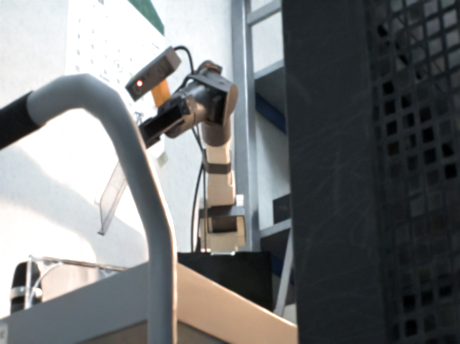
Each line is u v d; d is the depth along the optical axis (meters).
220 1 2.230
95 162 1.682
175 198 1.876
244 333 0.901
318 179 0.600
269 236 2.043
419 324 0.531
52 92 0.823
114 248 1.673
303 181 0.607
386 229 0.563
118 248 1.683
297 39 0.646
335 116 0.605
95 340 0.905
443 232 0.538
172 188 1.875
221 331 0.868
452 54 0.999
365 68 0.603
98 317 0.847
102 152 1.706
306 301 0.579
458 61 1.013
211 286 0.870
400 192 0.770
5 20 1.561
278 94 2.256
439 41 0.968
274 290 2.137
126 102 1.803
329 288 0.571
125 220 1.719
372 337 0.542
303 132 0.619
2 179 1.471
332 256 0.576
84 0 1.761
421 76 0.758
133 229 1.734
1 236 1.442
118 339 0.904
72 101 0.815
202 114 1.520
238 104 2.152
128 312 0.823
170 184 1.872
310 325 0.572
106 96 0.801
